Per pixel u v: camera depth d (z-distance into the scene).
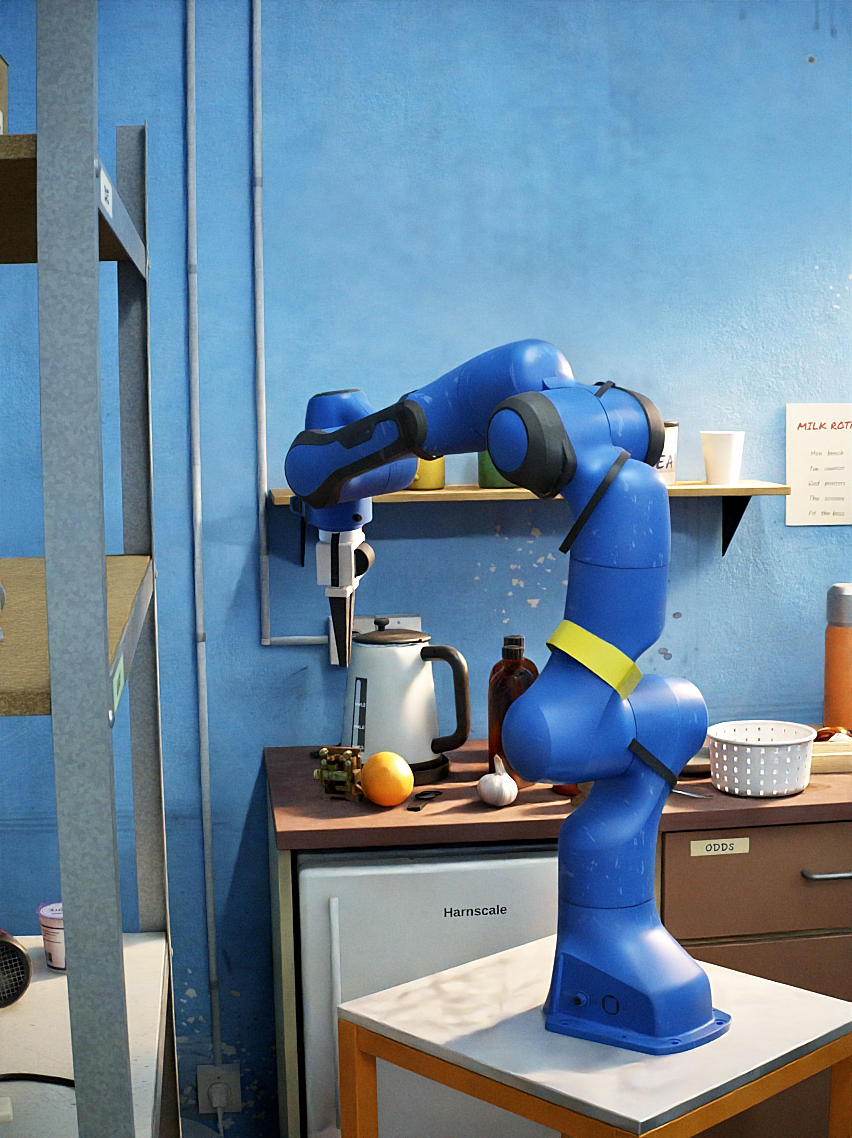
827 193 2.874
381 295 2.796
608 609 1.826
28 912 2.834
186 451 2.783
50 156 1.029
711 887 2.417
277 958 2.571
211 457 2.790
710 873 2.415
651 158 2.828
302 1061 2.449
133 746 1.977
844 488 2.933
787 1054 1.805
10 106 2.681
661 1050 1.806
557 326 2.839
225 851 2.866
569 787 2.483
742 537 2.922
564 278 2.832
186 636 2.817
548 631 2.896
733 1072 1.752
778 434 2.910
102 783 1.077
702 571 2.920
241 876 2.875
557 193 2.814
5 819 2.811
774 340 2.891
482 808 2.425
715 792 2.493
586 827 1.889
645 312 2.856
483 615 2.878
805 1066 1.835
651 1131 1.652
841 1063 1.920
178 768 2.840
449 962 2.372
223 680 2.833
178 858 2.857
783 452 2.915
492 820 2.357
